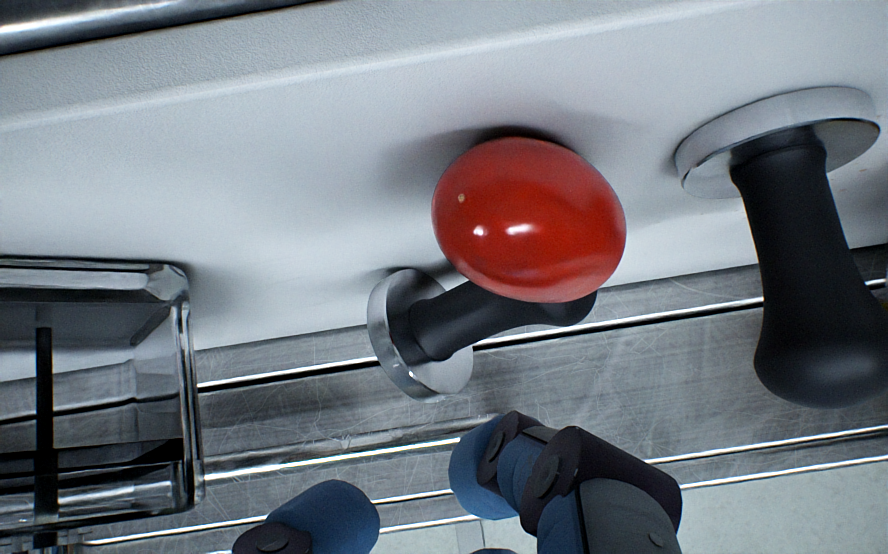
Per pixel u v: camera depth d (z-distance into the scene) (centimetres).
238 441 42.9
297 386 43.4
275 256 29.0
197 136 19.0
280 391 43.4
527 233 18.9
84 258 26.3
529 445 13.2
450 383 31.9
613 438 41.4
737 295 42.5
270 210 24.5
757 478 40.5
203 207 23.4
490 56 17.3
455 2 17.2
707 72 19.6
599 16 16.9
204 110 17.9
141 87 17.3
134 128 18.2
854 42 19.2
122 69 17.4
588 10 16.9
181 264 28.4
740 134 21.7
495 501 15.2
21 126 17.5
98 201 21.9
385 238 28.8
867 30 18.7
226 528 41.9
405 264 32.5
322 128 19.6
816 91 21.3
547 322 28.4
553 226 19.1
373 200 24.9
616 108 20.9
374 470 41.9
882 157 27.9
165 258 27.5
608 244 21.0
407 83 18.0
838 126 21.5
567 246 19.6
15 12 17.3
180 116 18.0
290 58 17.2
